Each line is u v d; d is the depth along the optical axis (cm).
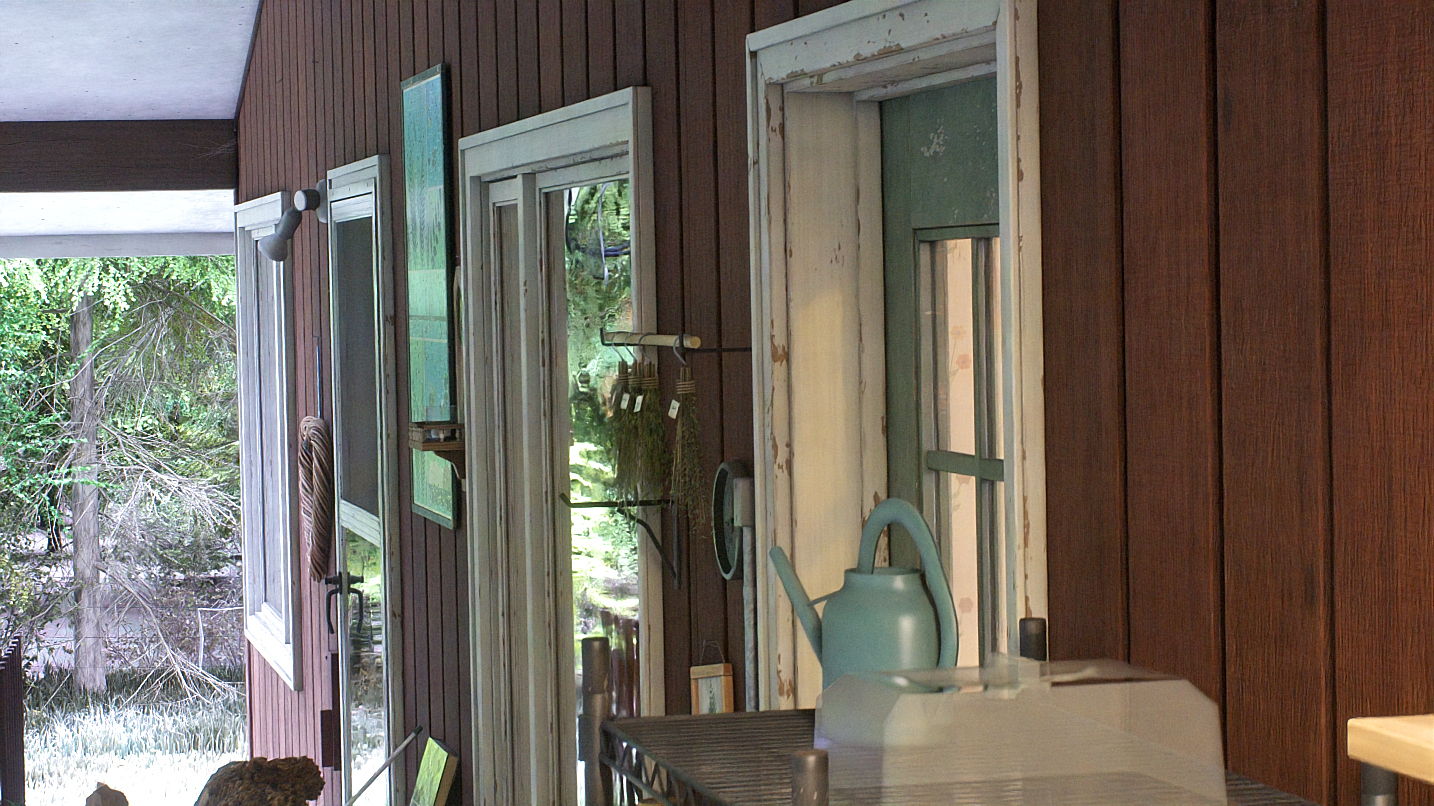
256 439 1151.8
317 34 910.7
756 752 273.7
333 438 900.3
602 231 539.5
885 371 408.4
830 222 406.9
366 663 819.6
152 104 1144.9
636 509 518.9
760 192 409.9
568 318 571.4
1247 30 261.5
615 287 530.2
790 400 407.4
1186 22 274.1
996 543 376.0
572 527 573.3
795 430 406.8
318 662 954.4
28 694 2256.7
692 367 460.8
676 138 466.8
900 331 401.5
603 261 539.3
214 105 1150.7
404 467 759.5
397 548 769.9
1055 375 309.3
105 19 1065.5
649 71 483.2
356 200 807.5
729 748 275.7
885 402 407.9
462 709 681.9
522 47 588.7
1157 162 281.6
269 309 1107.0
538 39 574.6
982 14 320.4
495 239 634.4
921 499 396.2
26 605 2263.7
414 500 732.2
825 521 408.0
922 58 348.4
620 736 285.4
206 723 2037.9
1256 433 262.1
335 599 906.1
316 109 918.4
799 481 407.1
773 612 409.5
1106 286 295.0
